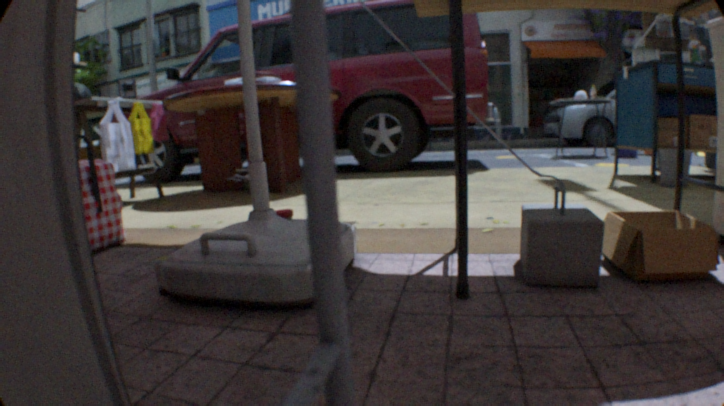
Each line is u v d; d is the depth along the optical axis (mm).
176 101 2300
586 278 735
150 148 2563
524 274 805
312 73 202
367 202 1976
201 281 759
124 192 3496
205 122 2822
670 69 1896
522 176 2721
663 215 868
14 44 170
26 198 195
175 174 4270
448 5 924
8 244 183
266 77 2678
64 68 222
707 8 685
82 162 1241
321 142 210
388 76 3374
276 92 2363
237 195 2610
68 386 215
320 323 235
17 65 177
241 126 3836
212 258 774
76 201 239
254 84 854
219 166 2897
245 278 731
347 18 3474
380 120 3525
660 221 873
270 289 724
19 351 185
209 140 2852
